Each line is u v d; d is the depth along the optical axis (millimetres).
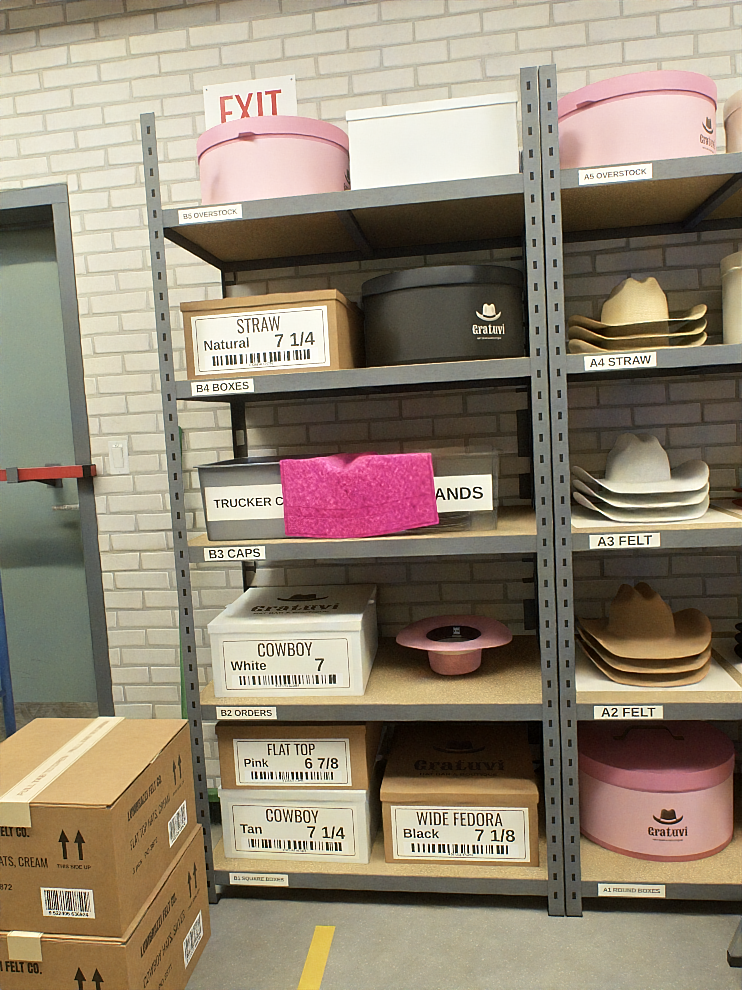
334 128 1981
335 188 1994
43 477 2586
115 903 1464
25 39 2489
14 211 2593
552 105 1728
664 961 1744
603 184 1732
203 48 2414
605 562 2400
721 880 1869
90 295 2549
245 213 1853
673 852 1952
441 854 2004
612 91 1787
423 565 2484
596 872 1934
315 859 2055
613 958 1764
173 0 2409
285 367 1928
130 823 1525
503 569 2448
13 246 2783
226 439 2532
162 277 1895
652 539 1797
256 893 2093
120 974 1468
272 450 2515
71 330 2569
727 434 2312
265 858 2079
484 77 2306
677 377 2316
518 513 2222
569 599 1837
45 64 2487
